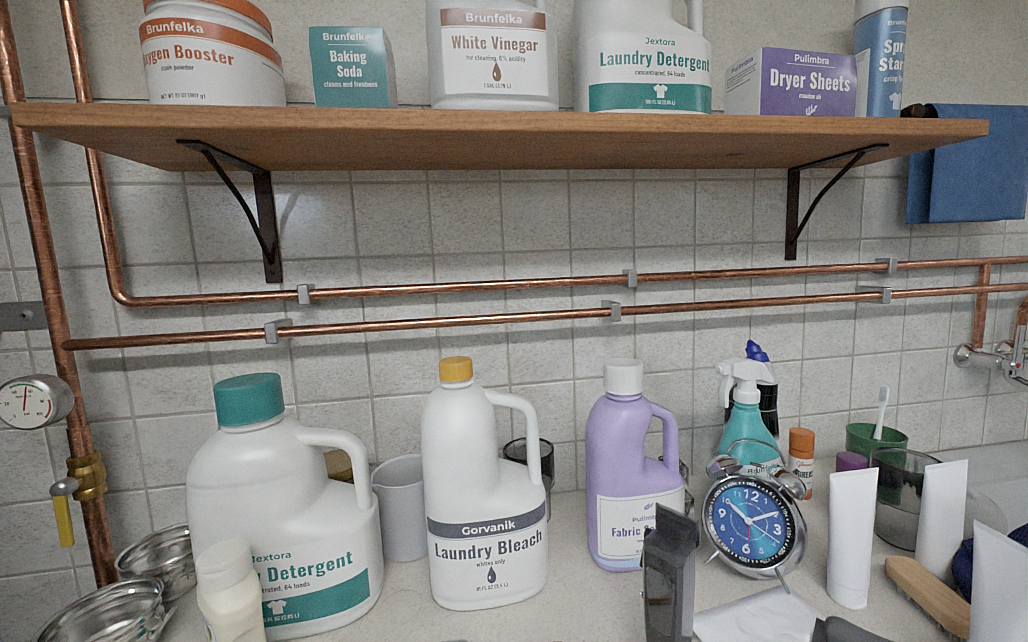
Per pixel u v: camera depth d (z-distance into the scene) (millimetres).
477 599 479
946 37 744
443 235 644
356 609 472
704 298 730
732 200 716
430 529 478
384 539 569
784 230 739
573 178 667
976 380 853
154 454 615
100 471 563
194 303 575
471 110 440
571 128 459
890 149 607
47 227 520
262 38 466
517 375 691
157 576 500
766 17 685
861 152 598
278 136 437
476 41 453
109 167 561
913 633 437
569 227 676
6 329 562
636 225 693
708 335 740
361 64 493
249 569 395
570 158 586
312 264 618
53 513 602
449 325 611
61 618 435
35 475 593
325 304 628
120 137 421
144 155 489
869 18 618
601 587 513
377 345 648
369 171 615
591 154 567
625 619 467
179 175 576
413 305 650
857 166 728
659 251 705
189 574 522
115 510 615
